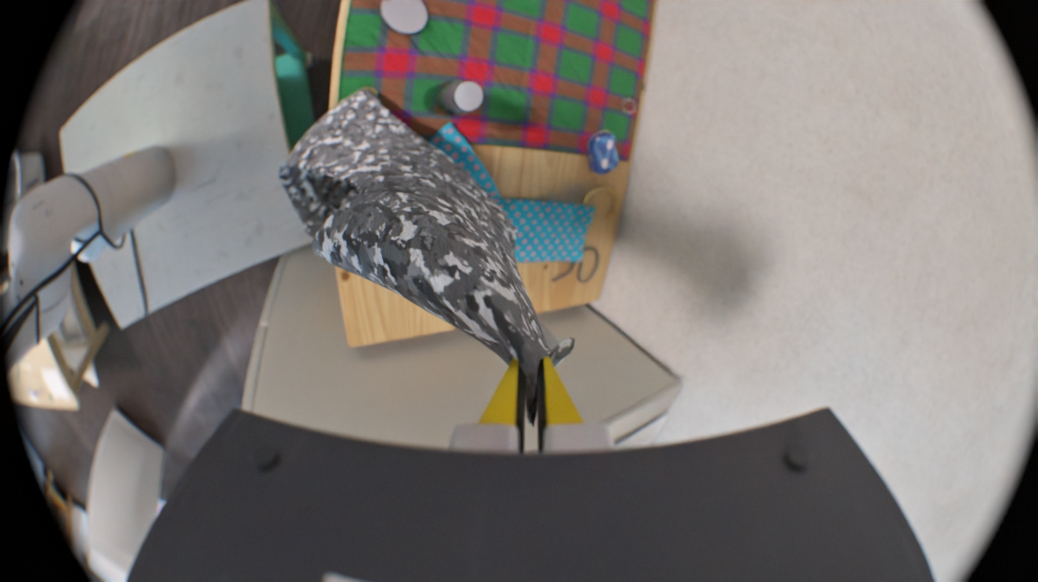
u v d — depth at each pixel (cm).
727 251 38.5
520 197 42.1
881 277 20.7
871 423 20.7
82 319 35.2
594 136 42.2
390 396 36.1
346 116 24.4
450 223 14.7
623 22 36.4
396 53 26.5
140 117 18.0
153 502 49.5
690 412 45.5
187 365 82.1
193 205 29.3
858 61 17.3
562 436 6.6
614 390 42.8
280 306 46.8
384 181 18.0
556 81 36.6
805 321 29.6
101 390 49.2
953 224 11.7
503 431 6.8
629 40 38.3
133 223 17.5
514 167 39.7
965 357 10.1
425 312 42.5
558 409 7.9
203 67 22.0
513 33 31.1
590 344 52.0
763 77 28.8
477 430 6.8
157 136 21.4
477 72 31.6
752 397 36.1
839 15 16.7
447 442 31.9
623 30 37.1
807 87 24.3
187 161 26.3
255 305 93.9
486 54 31.0
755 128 31.9
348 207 16.0
